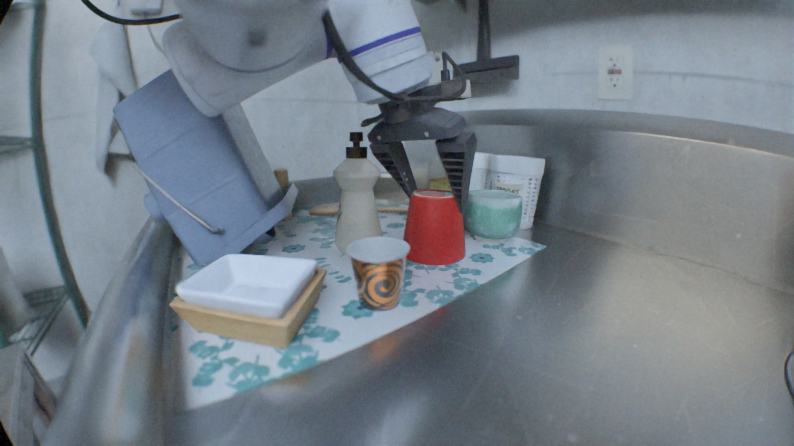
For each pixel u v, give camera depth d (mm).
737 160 272
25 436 108
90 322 113
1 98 316
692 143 328
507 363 201
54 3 346
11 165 389
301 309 219
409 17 246
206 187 299
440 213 367
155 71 656
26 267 461
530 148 582
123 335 120
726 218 300
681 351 177
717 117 308
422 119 300
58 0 352
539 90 578
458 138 303
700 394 129
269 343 206
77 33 439
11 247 417
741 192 274
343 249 399
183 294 199
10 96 338
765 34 194
